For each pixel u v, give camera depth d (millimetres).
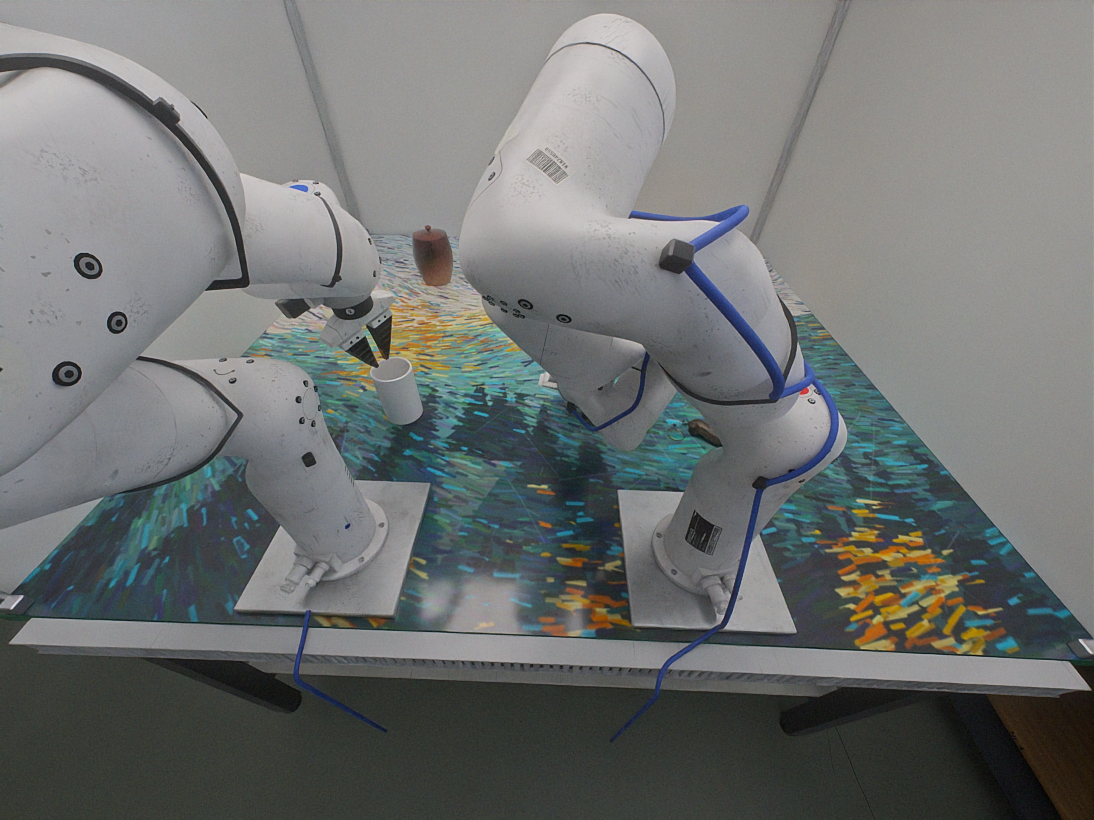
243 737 1036
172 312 172
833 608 534
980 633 516
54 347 126
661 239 180
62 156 126
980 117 671
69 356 131
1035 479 578
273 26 980
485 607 528
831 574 567
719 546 470
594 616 522
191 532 599
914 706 1105
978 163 671
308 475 426
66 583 544
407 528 595
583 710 1085
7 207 113
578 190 192
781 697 1113
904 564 580
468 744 1031
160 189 154
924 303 757
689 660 491
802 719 981
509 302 208
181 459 269
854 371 901
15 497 182
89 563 564
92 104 136
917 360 767
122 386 232
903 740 1052
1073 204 547
